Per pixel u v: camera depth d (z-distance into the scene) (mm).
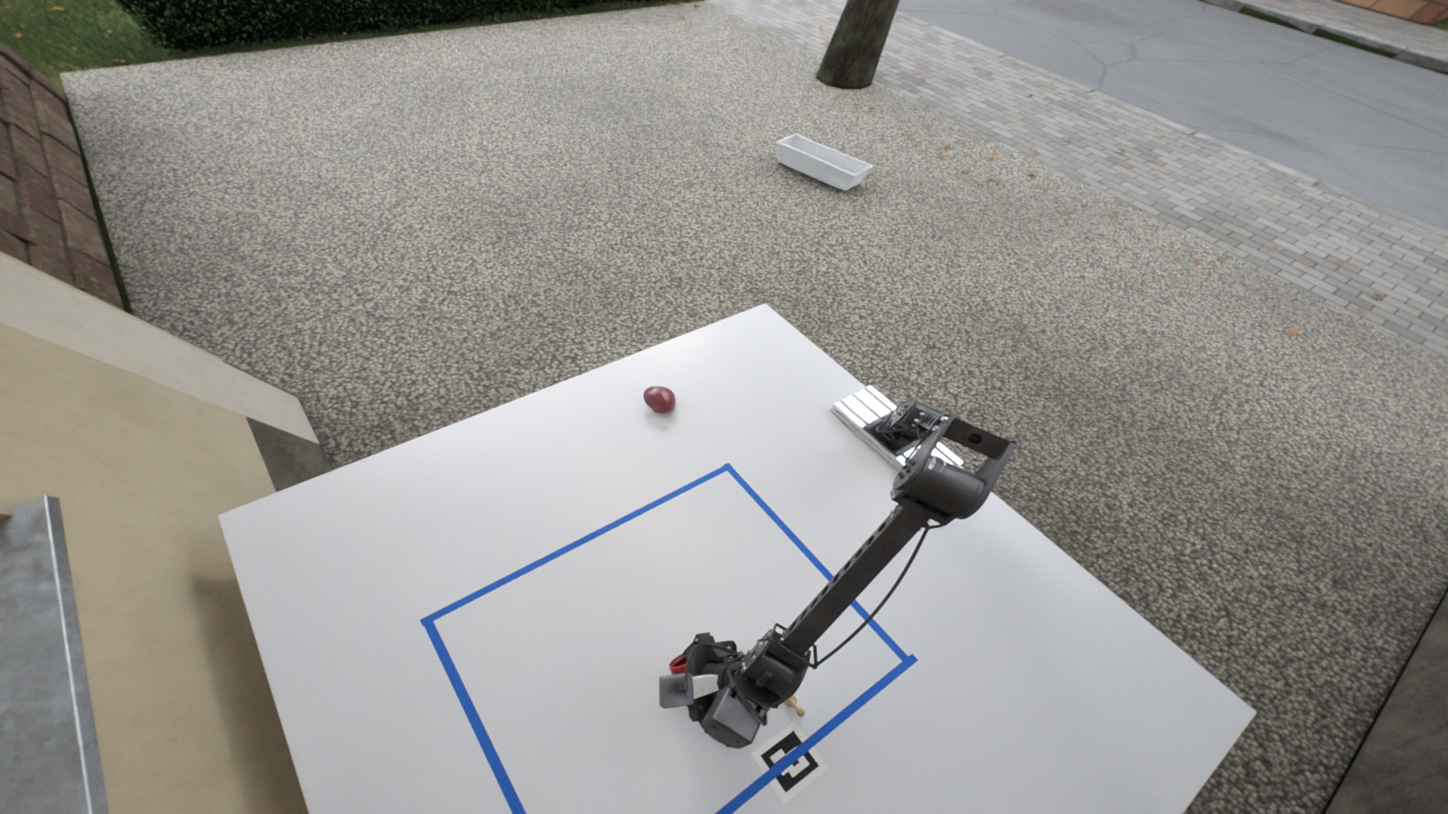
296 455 1574
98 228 2328
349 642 800
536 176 2893
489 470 996
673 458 1045
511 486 980
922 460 551
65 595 678
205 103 3081
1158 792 766
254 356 1987
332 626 812
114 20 3645
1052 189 3274
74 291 1189
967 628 888
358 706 751
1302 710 1517
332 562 870
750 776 738
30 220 1921
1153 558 1775
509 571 884
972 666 852
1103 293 2660
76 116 2887
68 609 670
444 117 3208
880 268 2637
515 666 798
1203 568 1768
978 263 2730
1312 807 1373
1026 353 2343
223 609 936
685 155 3163
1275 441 2143
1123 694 844
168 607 842
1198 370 2366
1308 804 1376
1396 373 2464
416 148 2968
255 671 904
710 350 1233
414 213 2603
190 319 2072
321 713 743
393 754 721
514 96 3451
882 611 894
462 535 915
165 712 725
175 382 1288
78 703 608
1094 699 836
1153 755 795
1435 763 1324
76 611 677
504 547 908
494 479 986
